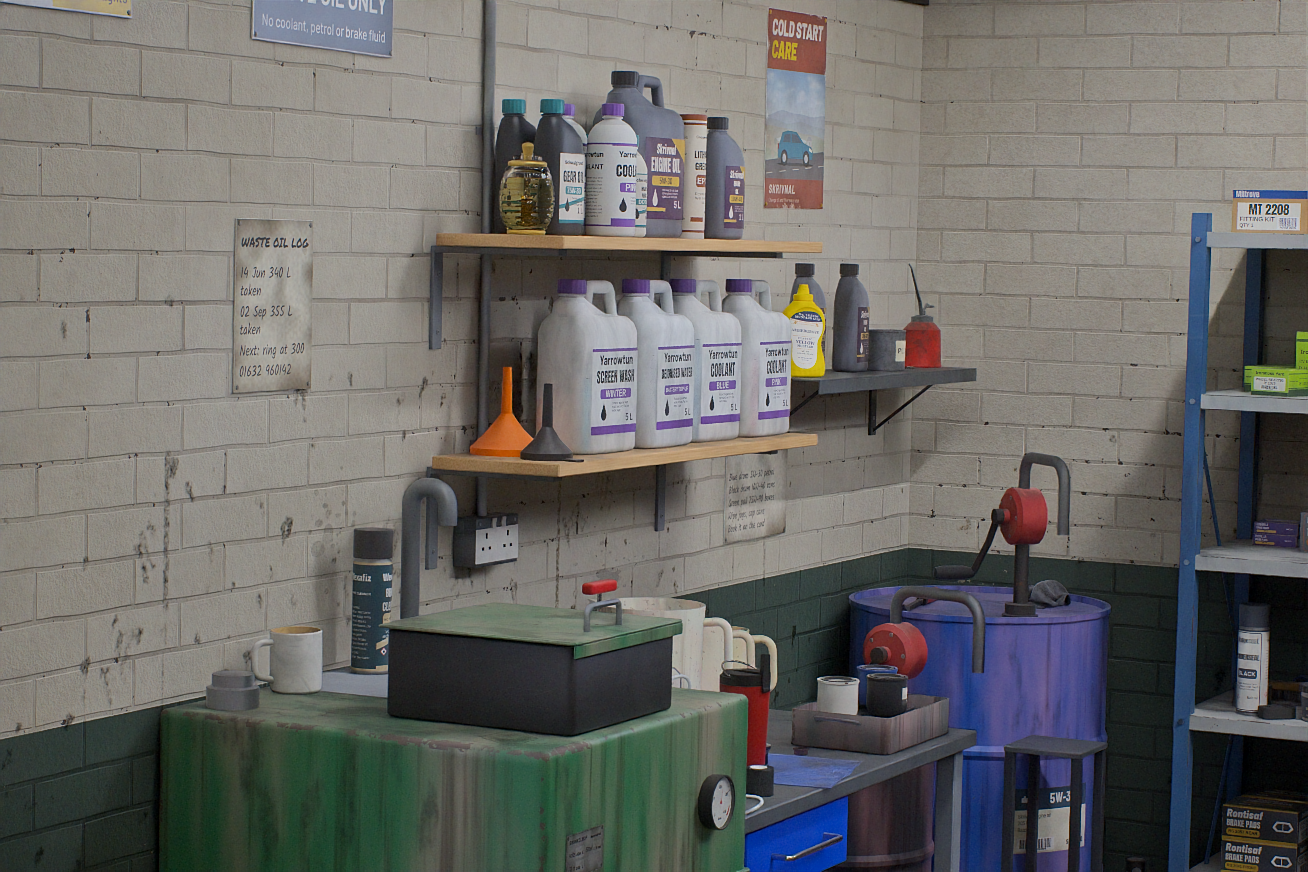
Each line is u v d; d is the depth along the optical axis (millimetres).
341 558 4845
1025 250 6830
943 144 6912
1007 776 6146
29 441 4128
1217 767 6678
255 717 4341
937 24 6904
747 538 6208
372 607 4771
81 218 4205
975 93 6869
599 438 5135
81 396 4225
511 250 4966
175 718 4389
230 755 4346
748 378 5658
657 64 5744
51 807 4213
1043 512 6289
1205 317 6179
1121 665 6771
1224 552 6273
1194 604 6215
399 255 4954
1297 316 6543
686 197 5582
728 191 5654
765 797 4978
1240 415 6613
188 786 4384
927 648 6315
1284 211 6109
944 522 6957
